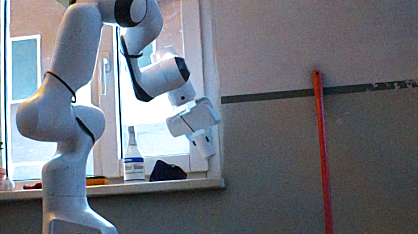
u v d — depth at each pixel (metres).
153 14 1.967
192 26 2.497
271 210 2.265
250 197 2.281
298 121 2.288
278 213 2.260
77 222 1.729
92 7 1.788
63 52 1.769
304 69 2.307
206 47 2.501
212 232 2.287
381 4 2.292
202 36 2.509
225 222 2.284
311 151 2.268
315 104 2.286
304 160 2.268
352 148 2.247
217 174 2.436
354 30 2.296
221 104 2.337
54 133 1.764
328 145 2.262
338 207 2.230
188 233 2.299
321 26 2.316
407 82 2.243
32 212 2.398
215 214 2.293
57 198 1.752
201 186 2.211
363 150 2.241
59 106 1.755
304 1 2.336
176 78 2.164
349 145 2.250
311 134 2.275
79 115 1.813
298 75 2.307
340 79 2.283
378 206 2.209
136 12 1.813
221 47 2.362
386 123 2.239
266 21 2.349
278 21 2.342
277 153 2.286
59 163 1.769
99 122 1.866
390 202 2.205
